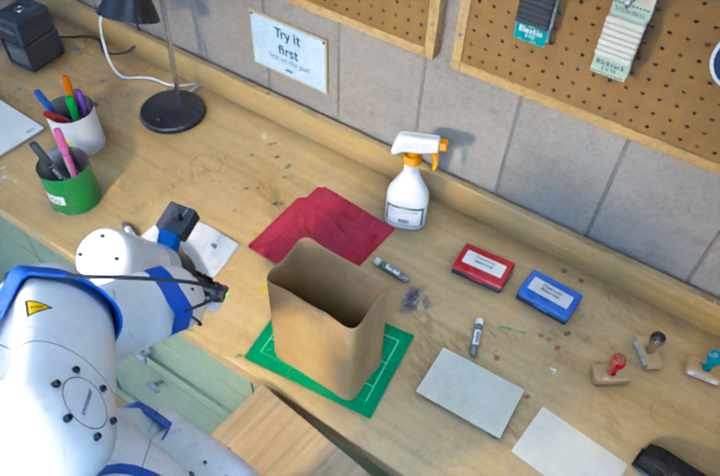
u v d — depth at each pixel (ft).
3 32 5.127
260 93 4.882
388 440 3.424
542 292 3.973
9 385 1.329
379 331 3.371
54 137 4.666
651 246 3.874
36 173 4.597
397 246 4.261
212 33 4.930
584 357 3.771
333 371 3.409
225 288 3.150
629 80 3.211
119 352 2.128
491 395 3.572
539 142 3.856
